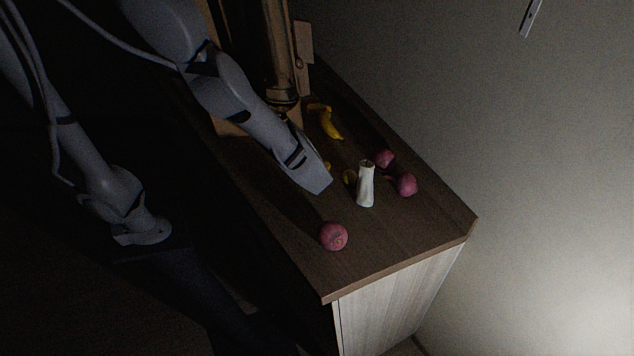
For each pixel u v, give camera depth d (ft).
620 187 1.481
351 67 2.368
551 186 1.773
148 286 3.690
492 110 1.737
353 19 2.035
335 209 2.069
